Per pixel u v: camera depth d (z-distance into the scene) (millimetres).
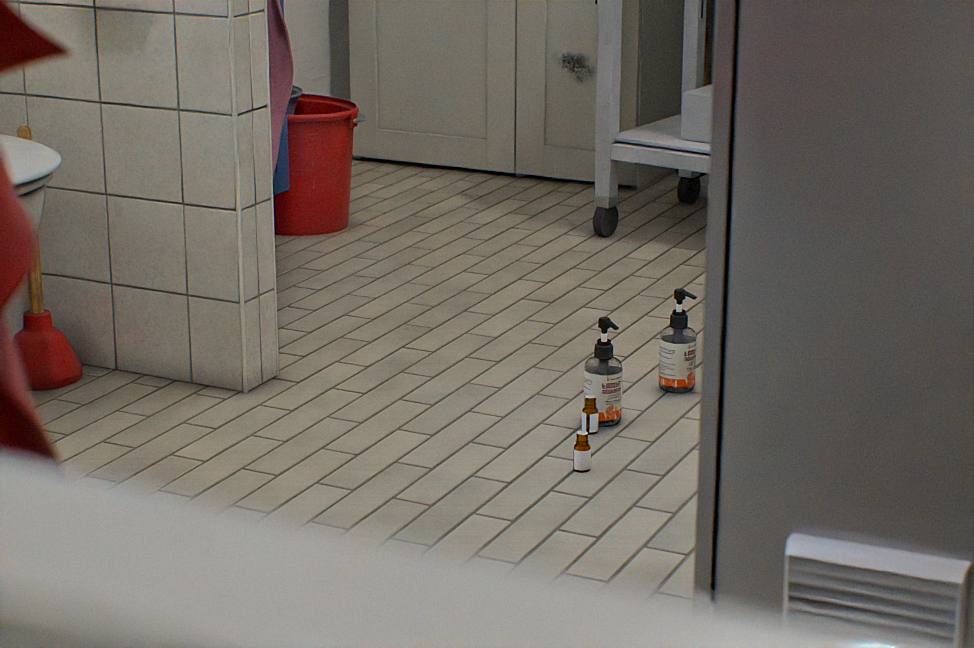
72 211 3081
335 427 2870
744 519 1580
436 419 2905
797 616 1561
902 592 1519
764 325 1524
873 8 1418
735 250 1517
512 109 4492
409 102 4622
